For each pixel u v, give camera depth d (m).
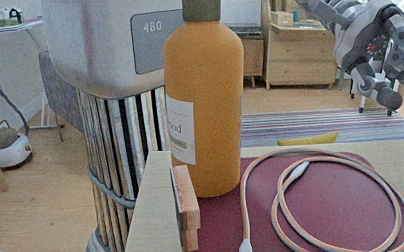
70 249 1.249
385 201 0.299
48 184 1.682
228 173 0.306
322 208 0.295
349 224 0.272
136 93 0.658
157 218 0.287
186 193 0.216
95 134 0.753
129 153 0.742
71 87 1.546
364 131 2.279
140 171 0.747
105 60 0.557
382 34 0.330
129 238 0.262
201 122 0.271
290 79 3.064
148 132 0.730
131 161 0.752
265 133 2.267
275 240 0.259
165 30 0.623
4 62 2.177
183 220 0.202
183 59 0.249
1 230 1.324
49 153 2.006
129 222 0.801
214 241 0.259
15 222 1.380
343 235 0.259
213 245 0.255
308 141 1.535
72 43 0.569
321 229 0.268
